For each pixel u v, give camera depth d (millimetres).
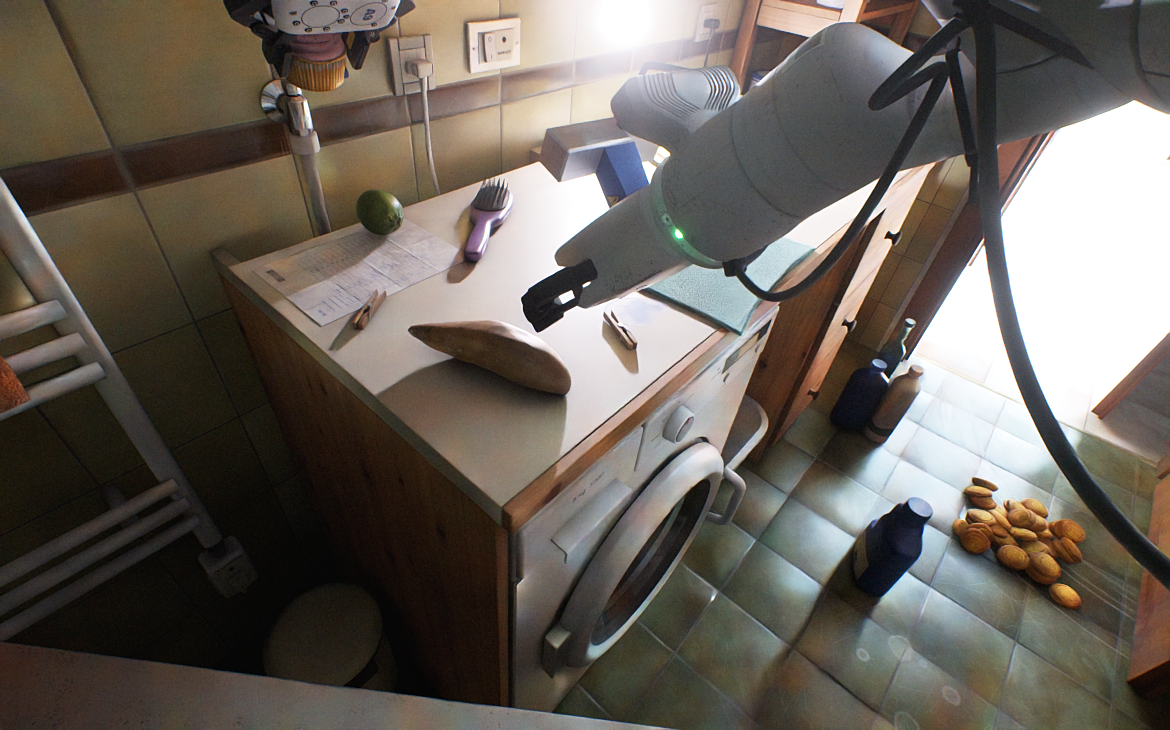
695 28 1371
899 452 1820
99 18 581
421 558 765
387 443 632
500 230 879
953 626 1390
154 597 986
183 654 1105
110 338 734
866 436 1857
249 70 705
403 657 1235
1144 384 2202
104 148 636
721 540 1521
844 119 226
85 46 583
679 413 744
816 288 1333
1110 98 182
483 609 680
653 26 1253
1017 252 2990
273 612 1248
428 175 990
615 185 367
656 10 1235
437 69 902
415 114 911
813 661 1299
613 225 330
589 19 1098
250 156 755
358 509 886
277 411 955
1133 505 1732
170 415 846
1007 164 1677
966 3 151
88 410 756
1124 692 1303
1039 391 140
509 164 1125
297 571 1242
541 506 533
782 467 1733
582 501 648
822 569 1480
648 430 705
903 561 1316
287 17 426
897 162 203
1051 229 3251
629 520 794
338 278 744
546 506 577
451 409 584
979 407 2019
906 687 1272
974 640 1367
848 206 1056
